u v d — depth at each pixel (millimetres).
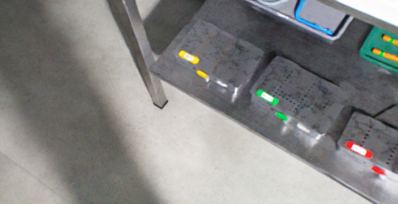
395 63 1125
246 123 1085
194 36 1174
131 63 1507
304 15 1217
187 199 1273
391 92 1093
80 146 1377
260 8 1245
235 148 1334
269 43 1188
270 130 1071
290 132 1065
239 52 1139
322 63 1147
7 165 1368
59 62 1531
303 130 1059
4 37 1598
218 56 1138
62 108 1445
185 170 1314
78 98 1458
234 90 1113
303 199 1248
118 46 1544
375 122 1021
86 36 1574
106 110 1429
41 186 1327
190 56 1144
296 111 1049
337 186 1258
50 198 1308
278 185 1271
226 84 1110
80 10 1631
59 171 1345
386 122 1058
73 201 1298
